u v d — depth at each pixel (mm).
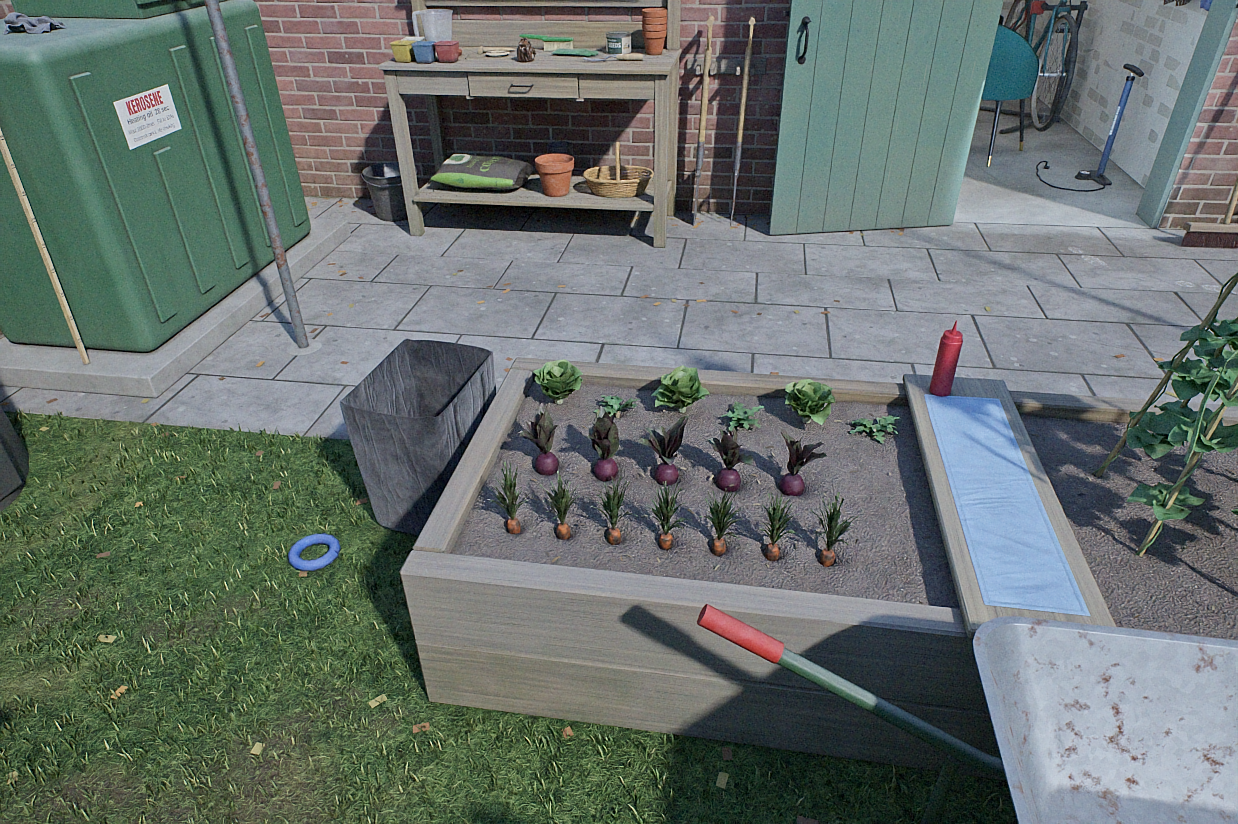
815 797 1668
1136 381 2995
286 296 3183
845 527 1681
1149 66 4845
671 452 1906
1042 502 1753
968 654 1509
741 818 1634
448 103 4484
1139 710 1263
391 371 2365
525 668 1747
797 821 1624
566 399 2243
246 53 3508
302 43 4439
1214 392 1644
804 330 3380
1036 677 1280
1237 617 1558
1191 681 1244
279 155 3778
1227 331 1639
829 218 4238
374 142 4680
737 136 4198
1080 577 1567
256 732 1820
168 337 3170
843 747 1715
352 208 4745
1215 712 1246
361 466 2239
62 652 1995
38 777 1736
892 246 4120
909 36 3784
